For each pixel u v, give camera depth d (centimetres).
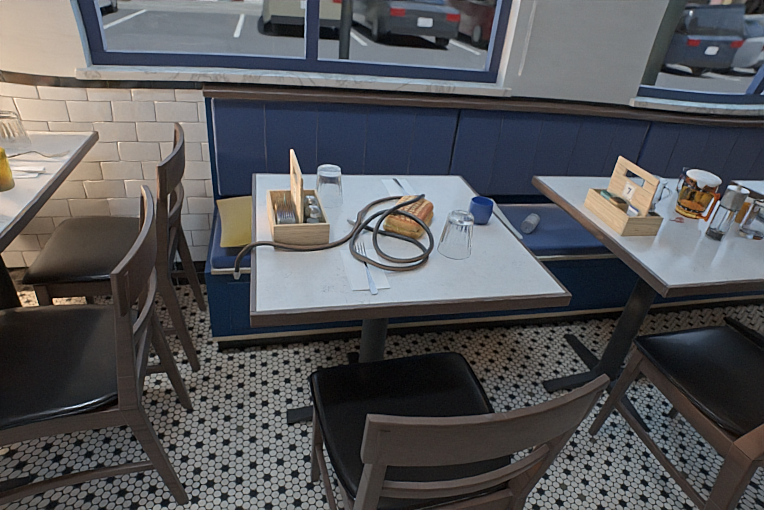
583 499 141.9
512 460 152.5
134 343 99.9
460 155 203.7
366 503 76.6
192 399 160.4
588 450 158.2
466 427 64.2
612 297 209.0
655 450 136.0
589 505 140.2
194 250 206.2
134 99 168.2
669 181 180.8
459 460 69.4
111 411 104.1
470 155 204.8
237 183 187.8
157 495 129.6
